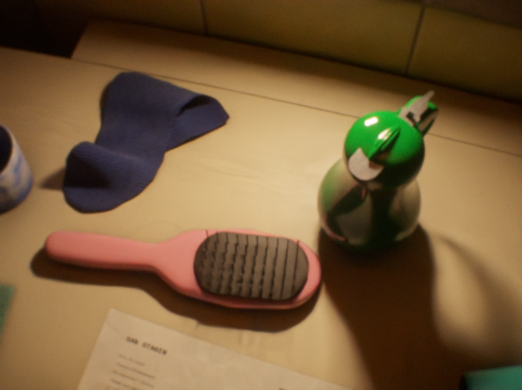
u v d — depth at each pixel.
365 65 0.605
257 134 0.575
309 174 0.559
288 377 0.489
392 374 0.490
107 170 0.540
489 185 0.553
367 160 0.408
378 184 0.412
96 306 0.513
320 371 0.492
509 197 0.548
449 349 0.497
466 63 0.560
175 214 0.545
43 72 0.607
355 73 0.600
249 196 0.551
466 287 0.517
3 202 0.529
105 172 0.541
